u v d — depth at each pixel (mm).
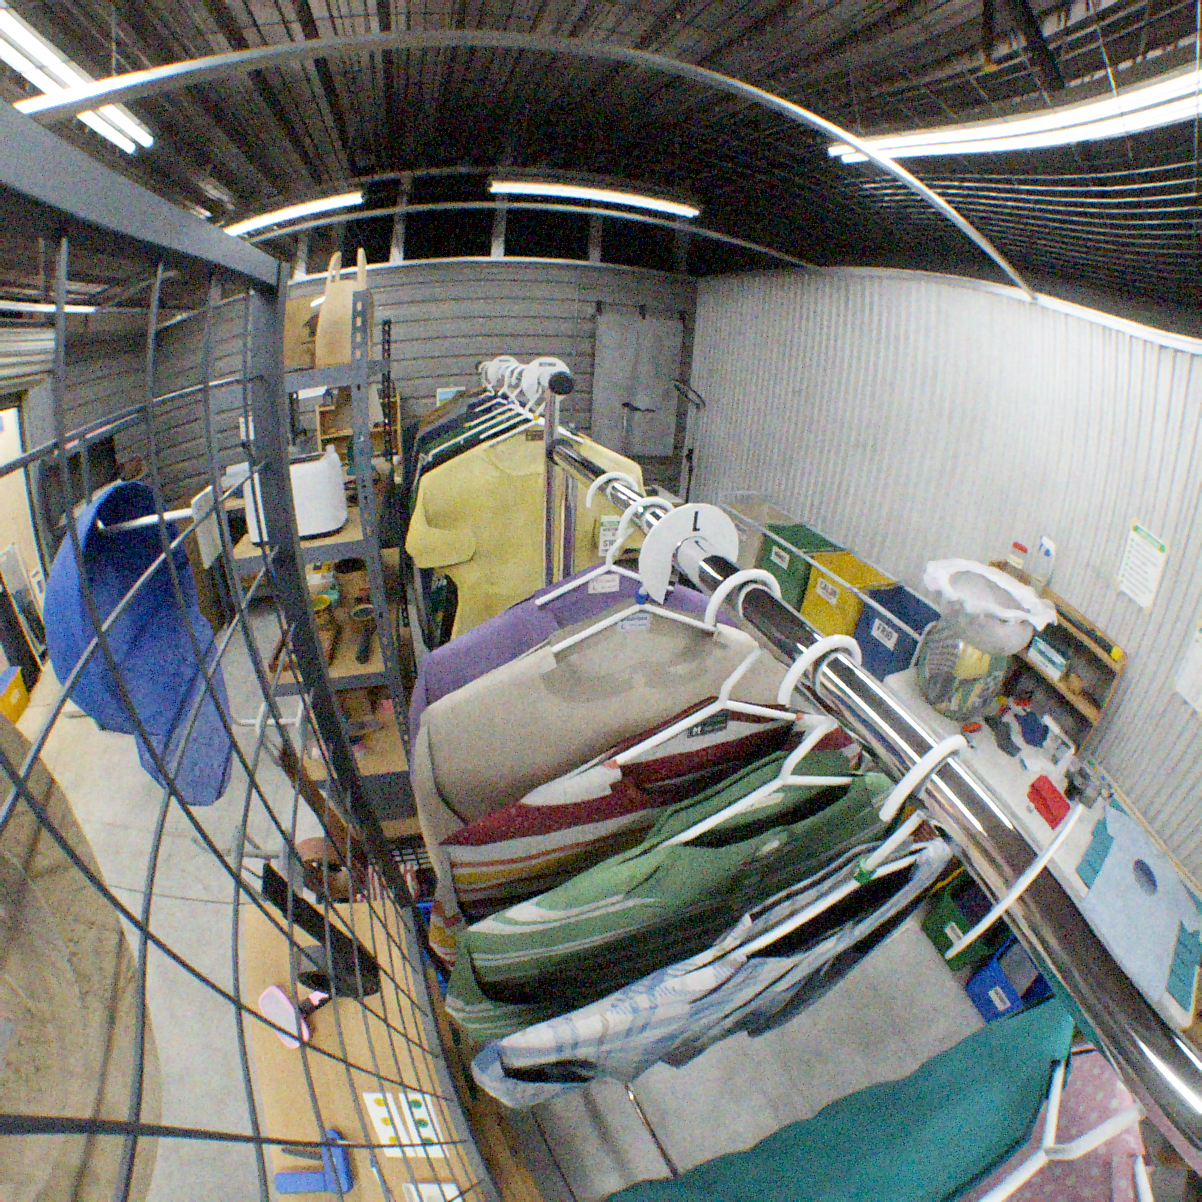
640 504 446
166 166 779
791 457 2943
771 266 2458
